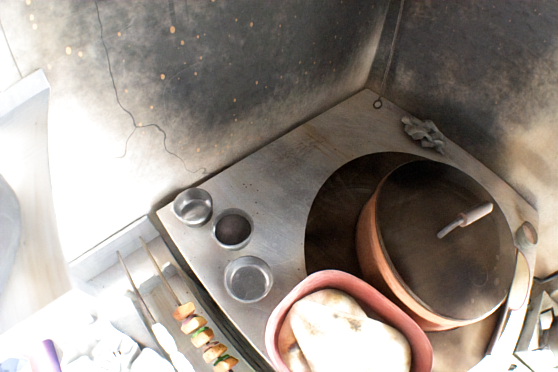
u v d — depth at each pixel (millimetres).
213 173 607
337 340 326
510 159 586
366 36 715
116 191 415
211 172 599
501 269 318
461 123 694
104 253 453
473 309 280
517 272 394
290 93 629
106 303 428
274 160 626
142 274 491
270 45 474
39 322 75
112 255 476
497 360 261
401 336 325
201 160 546
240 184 569
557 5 244
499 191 586
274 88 571
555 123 402
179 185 541
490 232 373
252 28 415
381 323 346
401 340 319
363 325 338
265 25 431
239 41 416
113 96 312
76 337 341
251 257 413
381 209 421
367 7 615
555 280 452
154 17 283
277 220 510
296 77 603
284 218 514
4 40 143
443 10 550
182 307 390
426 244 363
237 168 601
